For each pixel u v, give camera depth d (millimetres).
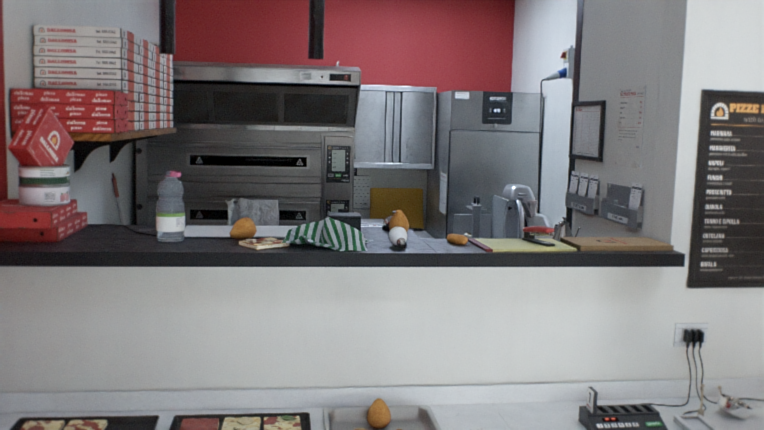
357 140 5793
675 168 2442
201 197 4775
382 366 2390
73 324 2250
